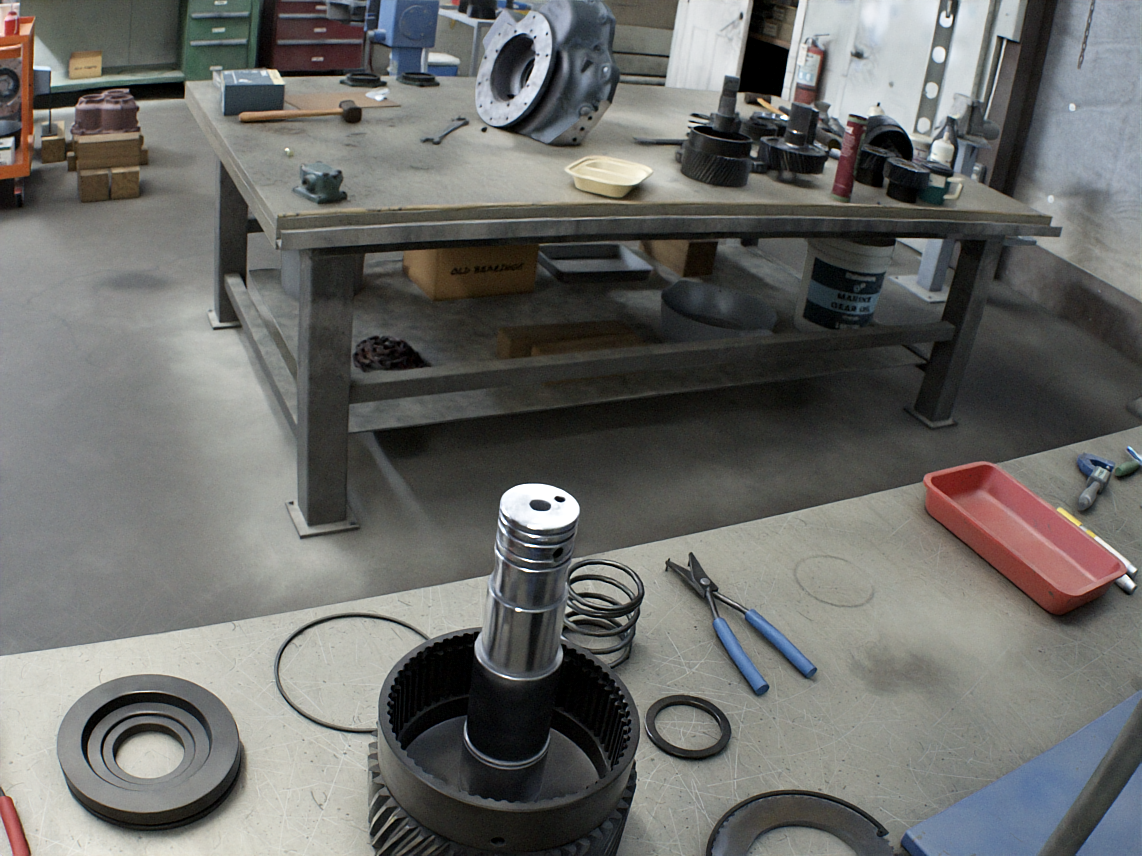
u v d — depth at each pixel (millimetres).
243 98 2542
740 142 2416
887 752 764
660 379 2868
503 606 535
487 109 2743
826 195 2568
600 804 560
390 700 592
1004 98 4550
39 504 2250
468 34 7814
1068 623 946
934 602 957
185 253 3809
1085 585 1008
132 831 593
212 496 2406
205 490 2424
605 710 650
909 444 3173
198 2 6041
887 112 5244
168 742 672
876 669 857
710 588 912
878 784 731
